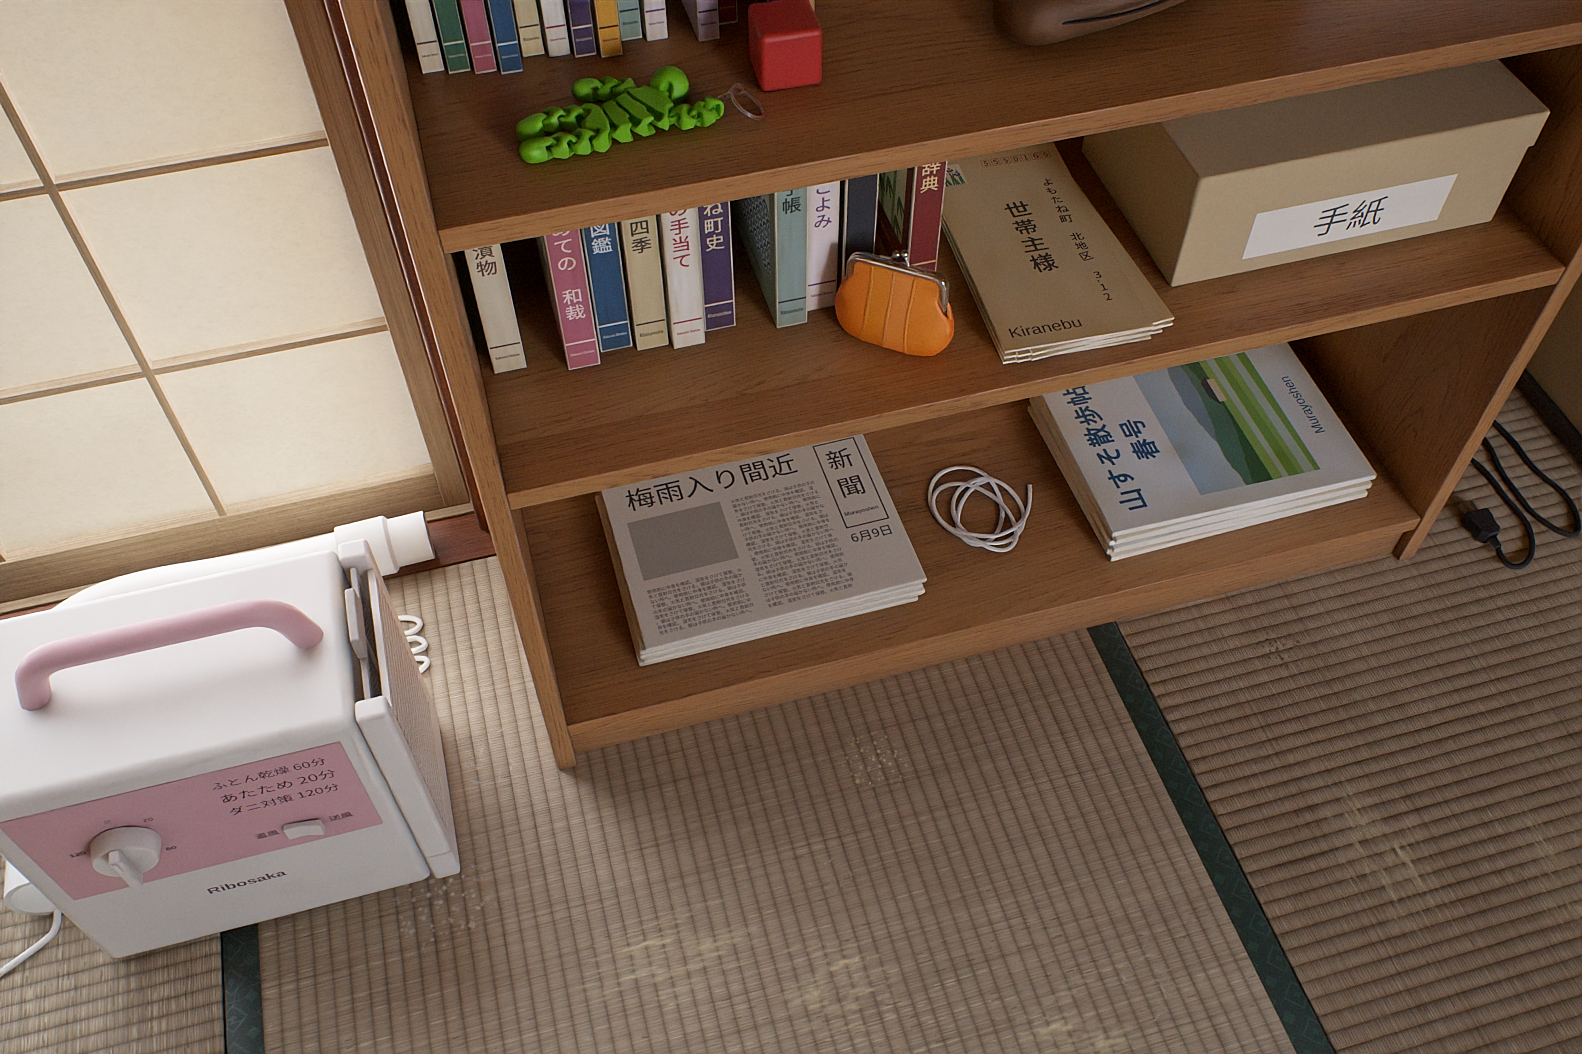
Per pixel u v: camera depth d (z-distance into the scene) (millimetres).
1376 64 901
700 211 996
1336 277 1125
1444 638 1390
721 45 911
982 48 907
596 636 1312
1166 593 1389
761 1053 1147
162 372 1253
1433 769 1302
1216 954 1196
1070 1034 1155
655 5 895
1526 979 1181
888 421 1045
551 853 1255
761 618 1287
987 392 1051
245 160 1128
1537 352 1563
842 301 1062
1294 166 1046
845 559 1328
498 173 832
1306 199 1082
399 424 1400
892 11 934
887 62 898
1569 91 1087
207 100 1079
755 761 1310
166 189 1128
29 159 1077
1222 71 891
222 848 1092
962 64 897
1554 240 1137
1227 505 1351
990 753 1314
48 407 1264
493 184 826
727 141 849
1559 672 1366
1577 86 1079
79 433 1297
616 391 1052
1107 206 1179
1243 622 1403
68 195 1109
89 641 990
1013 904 1224
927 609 1329
